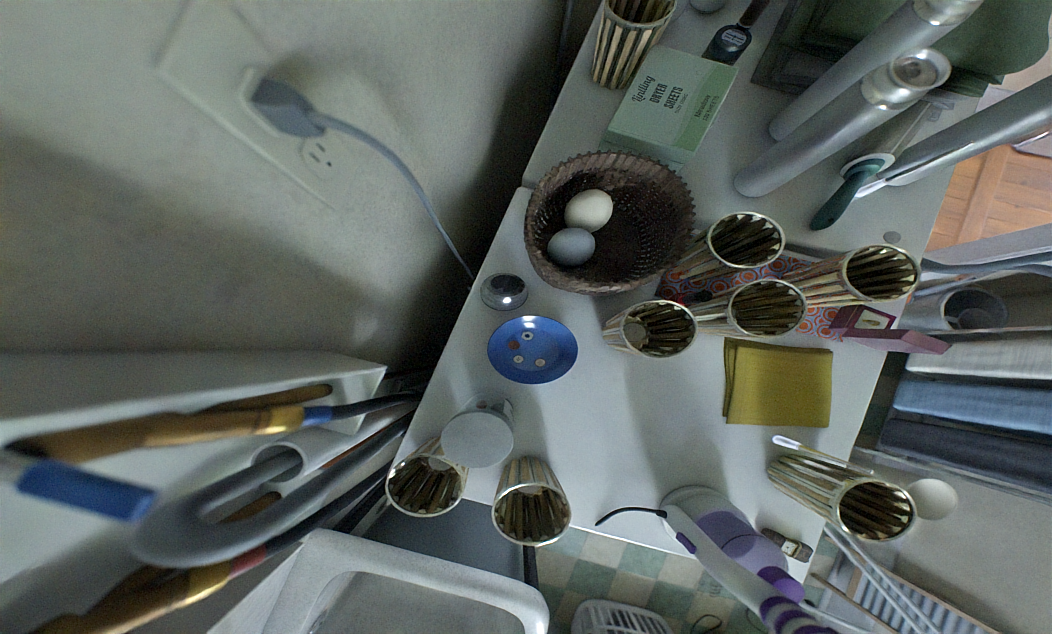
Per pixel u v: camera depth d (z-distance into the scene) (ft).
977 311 3.351
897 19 0.815
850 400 1.177
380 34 0.650
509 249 1.221
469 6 0.906
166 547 0.444
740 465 1.163
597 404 1.180
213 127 0.443
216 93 0.420
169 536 0.455
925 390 3.220
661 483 1.161
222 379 0.429
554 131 1.252
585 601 3.955
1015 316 3.446
